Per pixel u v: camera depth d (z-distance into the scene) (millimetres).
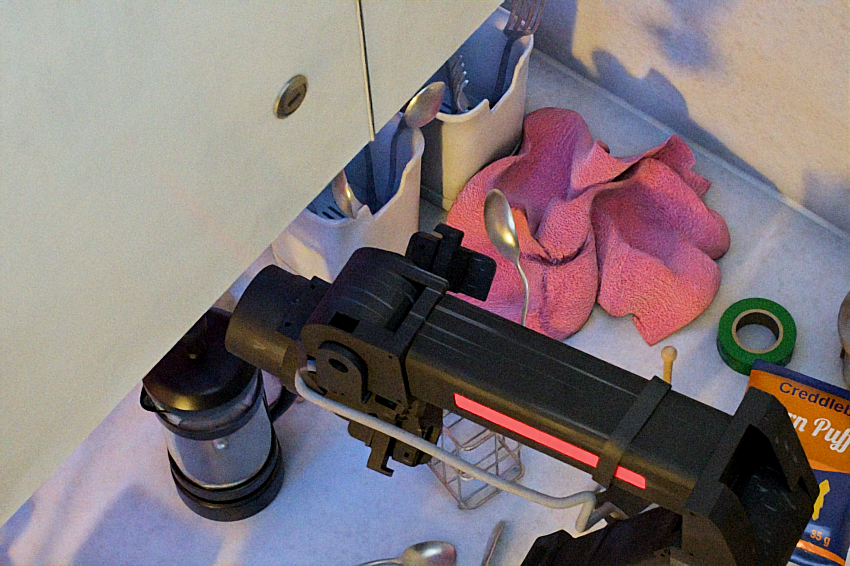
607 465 1197
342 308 1242
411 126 1621
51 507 1661
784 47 1627
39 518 1657
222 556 1634
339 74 1072
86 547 1642
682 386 1694
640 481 1199
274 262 1769
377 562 1608
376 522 1644
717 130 1773
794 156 1726
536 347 1222
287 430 1688
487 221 1680
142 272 1015
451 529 1638
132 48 900
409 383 1251
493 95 1738
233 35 964
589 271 1701
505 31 1671
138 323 1039
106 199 950
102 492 1666
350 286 1251
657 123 1824
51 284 950
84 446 1688
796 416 1632
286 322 1305
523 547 1628
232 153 1024
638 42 1754
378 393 1276
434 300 1240
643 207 1764
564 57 1846
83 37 865
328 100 1078
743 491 1223
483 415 1236
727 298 1734
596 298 1727
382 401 1322
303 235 1657
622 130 1823
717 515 1155
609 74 1819
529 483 1656
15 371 965
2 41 820
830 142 1678
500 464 1665
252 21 971
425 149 1716
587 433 1191
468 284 1424
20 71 841
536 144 1798
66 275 957
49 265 940
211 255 1064
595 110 1835
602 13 1757
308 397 1299
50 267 942
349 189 1607
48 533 1650
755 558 1195
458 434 1680
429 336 1232
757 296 1733
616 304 1705
